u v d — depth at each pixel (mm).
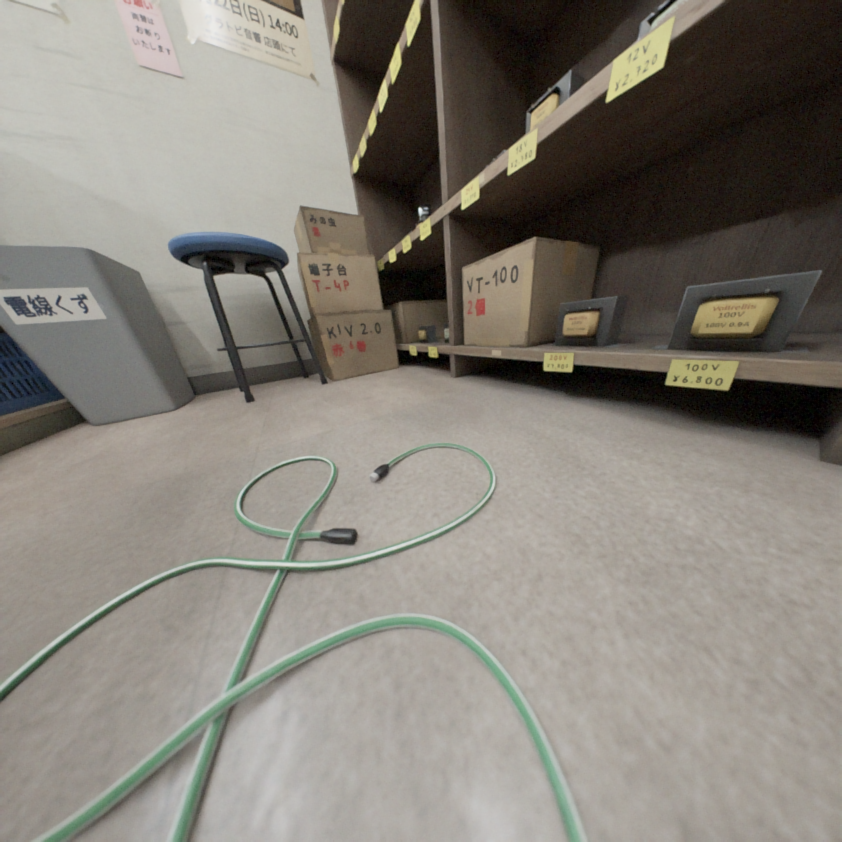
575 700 98
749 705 89
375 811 78
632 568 146
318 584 158
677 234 417
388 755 90
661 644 111
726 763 78
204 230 760
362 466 295
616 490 210
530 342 483
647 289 475
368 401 567
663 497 196
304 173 845
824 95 271
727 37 213
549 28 480
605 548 160
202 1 617
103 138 608
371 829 75
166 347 722
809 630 107
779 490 187
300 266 724
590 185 471
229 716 103
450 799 79
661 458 246
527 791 79
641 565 147
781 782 72
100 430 563
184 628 140
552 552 162
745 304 242
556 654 112
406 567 164
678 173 395
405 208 1040
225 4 638
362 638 127
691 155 377
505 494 222
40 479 345
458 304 630
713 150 357
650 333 491
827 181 287
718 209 370
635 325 509
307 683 112
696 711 90
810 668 95
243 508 241
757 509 173
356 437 379
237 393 831
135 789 86
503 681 102
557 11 455
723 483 202
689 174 385
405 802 79
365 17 671
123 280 596
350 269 791
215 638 133
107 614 151
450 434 354
